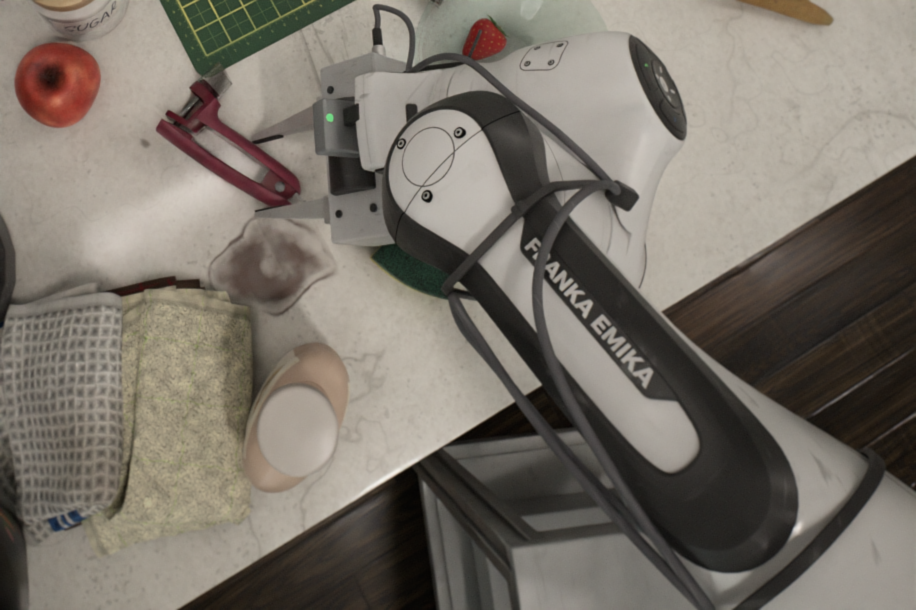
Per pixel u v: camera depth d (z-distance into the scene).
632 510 0.369
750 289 1.645
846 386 1.597
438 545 1.399
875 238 1.672
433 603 1.496
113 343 0.700
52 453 0.689
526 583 0.863
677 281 0.773
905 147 0.808
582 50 0.566
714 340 1.619
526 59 0.590
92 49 0.833
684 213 0.790
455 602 1.366
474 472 1.419
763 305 1.637
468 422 0.740
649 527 0.366
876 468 0.368
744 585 0.354
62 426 0.686
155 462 0.678
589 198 0.511
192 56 0.829
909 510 0.357
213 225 0.786
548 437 0.406
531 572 0.866
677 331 0.405
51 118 0.766
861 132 0.812
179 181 0.798
